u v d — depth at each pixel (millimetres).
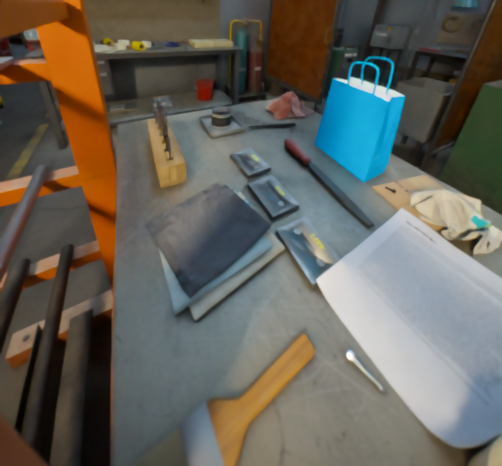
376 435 226
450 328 307
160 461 203
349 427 230
